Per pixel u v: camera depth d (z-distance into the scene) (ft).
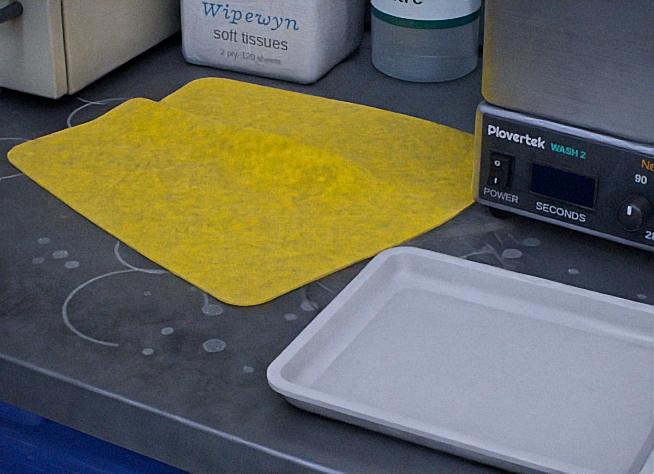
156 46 3.960
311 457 2.388
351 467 2.365
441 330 2.704
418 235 3.033
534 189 2.977
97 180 3.242
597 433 2.424
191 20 3.766
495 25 2.872
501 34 2.872
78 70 3.563
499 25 2.866
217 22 3.735
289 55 3.689
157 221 3.075
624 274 2.899
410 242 3.013
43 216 3.112
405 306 2.777
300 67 3.689
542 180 2.957
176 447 2.515
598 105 2.822
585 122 2.854
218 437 2.451
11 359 2.641
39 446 4.387
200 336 2.704
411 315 2.750
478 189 3.061
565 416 2.467
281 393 2.455
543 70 2.856
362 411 2.390
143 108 3.504
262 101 3.617
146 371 2.604
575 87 2.833
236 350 2.664
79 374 2.594
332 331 2.653
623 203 2.832
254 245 2.986
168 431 2.507
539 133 2.916
